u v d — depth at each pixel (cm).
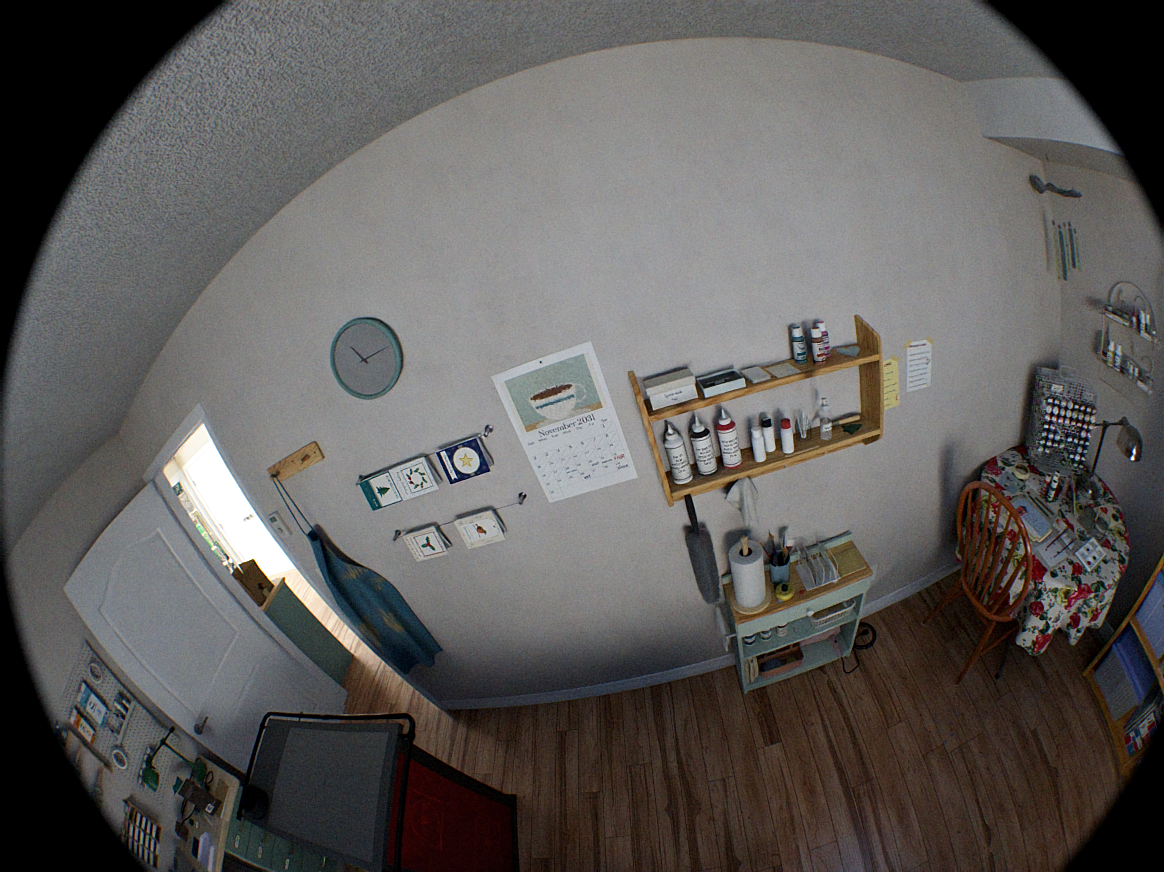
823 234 85.1
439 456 111.8
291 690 173.7
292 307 87.7
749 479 117.0
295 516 126.6
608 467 119.9
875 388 99.3
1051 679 77.8
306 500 122.9
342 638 279.2
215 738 100.1
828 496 129.9
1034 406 103.0
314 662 216.0
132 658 68.8
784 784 118.5
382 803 77.8
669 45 56.8
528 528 131.3
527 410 109.8
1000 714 87.2
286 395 101.8
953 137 57.7
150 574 100.2
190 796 49.8
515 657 170.2
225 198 43.4
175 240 39.3
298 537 132.1
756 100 65.2
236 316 85.0
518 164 75.9
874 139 66.4
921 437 118.5
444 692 191.0
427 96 56.6
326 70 27.5
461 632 160.3
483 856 99.8
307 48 18.5
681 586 148.3
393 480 114.9
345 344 93.7
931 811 73.7
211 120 17.6
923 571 159.1
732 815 114.8
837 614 138.7
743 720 152.4
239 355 92.1
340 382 98.3
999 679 100.6
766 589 134.8
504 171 76.6
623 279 93.0
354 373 98.5
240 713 127.0
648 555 139.2
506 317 96.7
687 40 55.4
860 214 80.6
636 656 171.9
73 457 50.1
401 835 68.6
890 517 137.4
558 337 100.3
